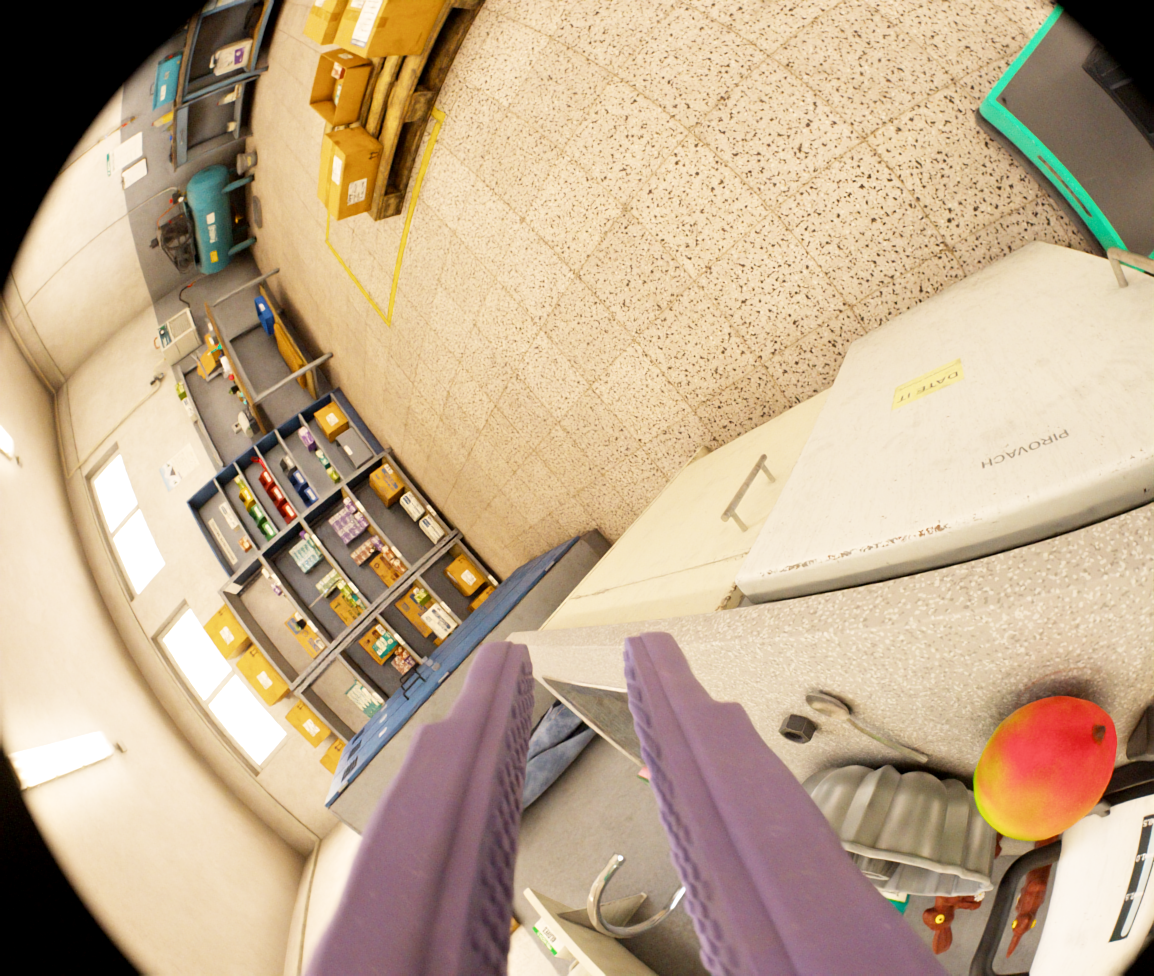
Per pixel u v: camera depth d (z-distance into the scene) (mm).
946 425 295
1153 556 75
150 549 1980
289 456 2781
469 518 3046
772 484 628
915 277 669
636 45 554
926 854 180
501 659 76
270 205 1944
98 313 1138
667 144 752
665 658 76
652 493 1661
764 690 325
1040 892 143
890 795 242
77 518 1259
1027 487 173
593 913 470
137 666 1547
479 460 2346
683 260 970
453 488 2867
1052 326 237
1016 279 374
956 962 185
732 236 855
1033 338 257
